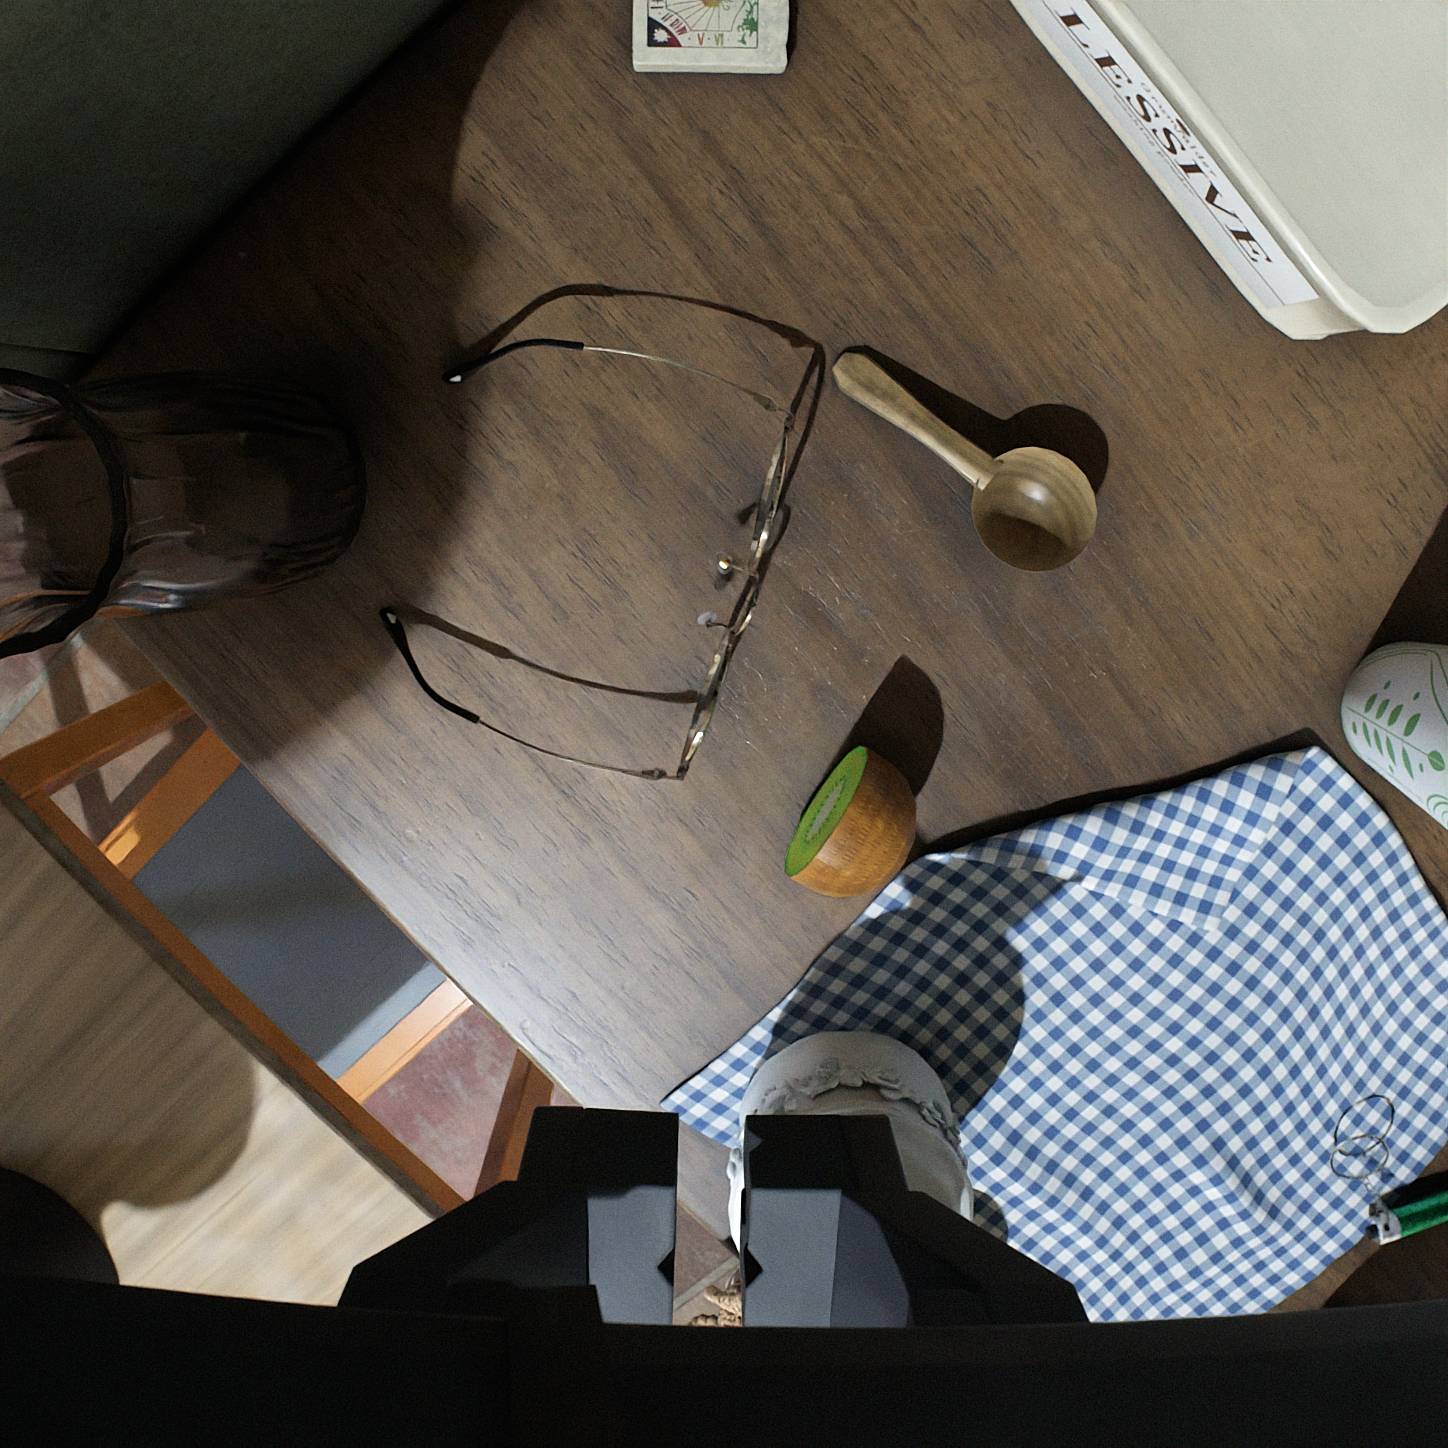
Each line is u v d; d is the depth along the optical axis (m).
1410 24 0.391
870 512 0.490
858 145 0.461
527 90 0.453
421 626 0.493
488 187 0.460
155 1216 0.670
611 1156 0.120
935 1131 0.468
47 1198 0.659
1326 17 0.390
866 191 0.465
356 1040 1.222
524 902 0.517
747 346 0.476
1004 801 0.515
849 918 0.523
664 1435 0.072
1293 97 0.396
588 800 0.509
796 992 0.527
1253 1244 0.558
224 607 0.489
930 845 0.518
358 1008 1.215
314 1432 0.070
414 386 0.474
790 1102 0.480
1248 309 0.478
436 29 0.447
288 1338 0.078
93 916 0.633
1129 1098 0.544
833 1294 0.118
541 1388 0.072
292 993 1.210
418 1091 1.506
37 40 0.281
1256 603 0.502
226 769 1.265
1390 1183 0.558
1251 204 0.414
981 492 0.477
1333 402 0.486
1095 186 0.467
